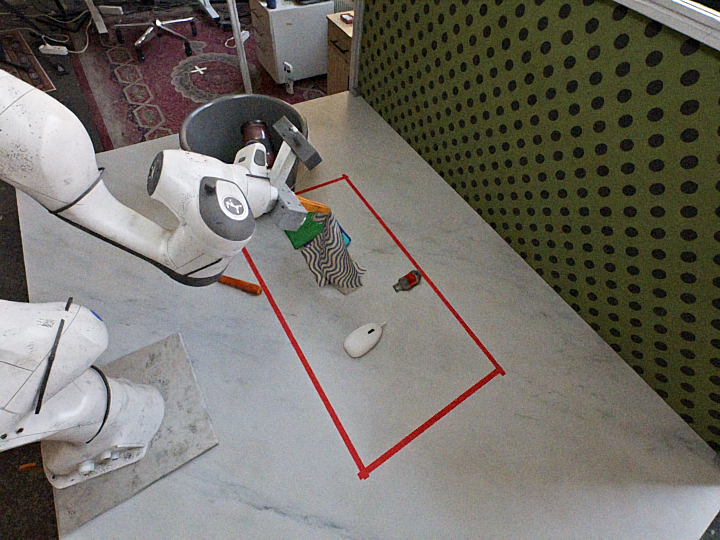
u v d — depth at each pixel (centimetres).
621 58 63.6
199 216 44.9
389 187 117.0
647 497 72.0
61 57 286.3
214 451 69.4
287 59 269.4
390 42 116.5
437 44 99.4
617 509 70.3
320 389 78.0
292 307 88.7
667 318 75.5
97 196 44.3
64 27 306.8
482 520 67.2
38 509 124.8
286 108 97.7
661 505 71.5
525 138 87.4
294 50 266.9
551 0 69.6
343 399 77.3
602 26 64.1
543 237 95.1
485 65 88.7
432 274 98.6
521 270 102.4
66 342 42.0
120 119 248.7
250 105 100.3
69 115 38.1
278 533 63.2
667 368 80.1
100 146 232.0
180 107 263.0
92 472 63.6
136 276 89.5
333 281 89.9
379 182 117.9
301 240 98.6
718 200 60.0
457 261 102.1
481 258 103.5
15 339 39.0
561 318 94.4
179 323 83.6
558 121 78.4
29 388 40.0
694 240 65.4
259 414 74.0
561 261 93.2
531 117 83.6
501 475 71.8
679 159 62.3
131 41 309.8
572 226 86.1
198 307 86.3
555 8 69.5
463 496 69.1
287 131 57.4
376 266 98.3
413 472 70.6
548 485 71.6
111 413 56.2
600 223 79.7
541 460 74.1
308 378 79.2
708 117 56.8
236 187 49.8
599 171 75.1
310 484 67.8
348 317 88.6
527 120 84.9
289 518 64.5
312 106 139.2
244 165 57.2
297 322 86.6
